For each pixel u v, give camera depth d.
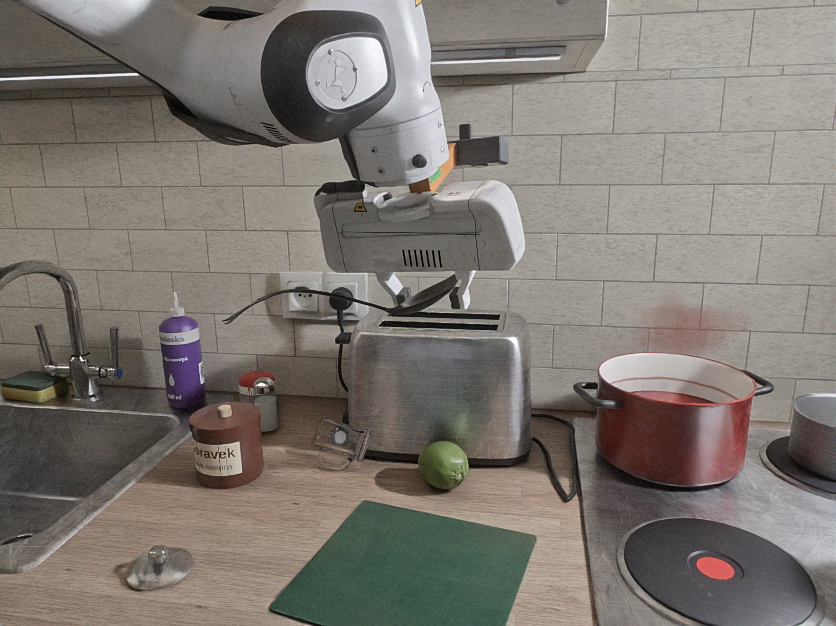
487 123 0.977
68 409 1.114
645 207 0.969
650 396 0.954
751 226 0.949
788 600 0.605
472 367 0.852
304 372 1.142
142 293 1.158
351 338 0.900
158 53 0.481
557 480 0.842
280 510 0.793
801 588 0.621
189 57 0.497
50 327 1.211
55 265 1.060
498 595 0.633
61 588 0.657
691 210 0.958
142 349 1.188
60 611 0.625
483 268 0.583
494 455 0.878
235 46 0.456
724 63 0.901
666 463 0.801
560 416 1.053
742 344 0.996
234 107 0.475
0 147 1.132
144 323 1.173
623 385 0.964
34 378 1.166
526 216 1.003
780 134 0.911
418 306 0.621
